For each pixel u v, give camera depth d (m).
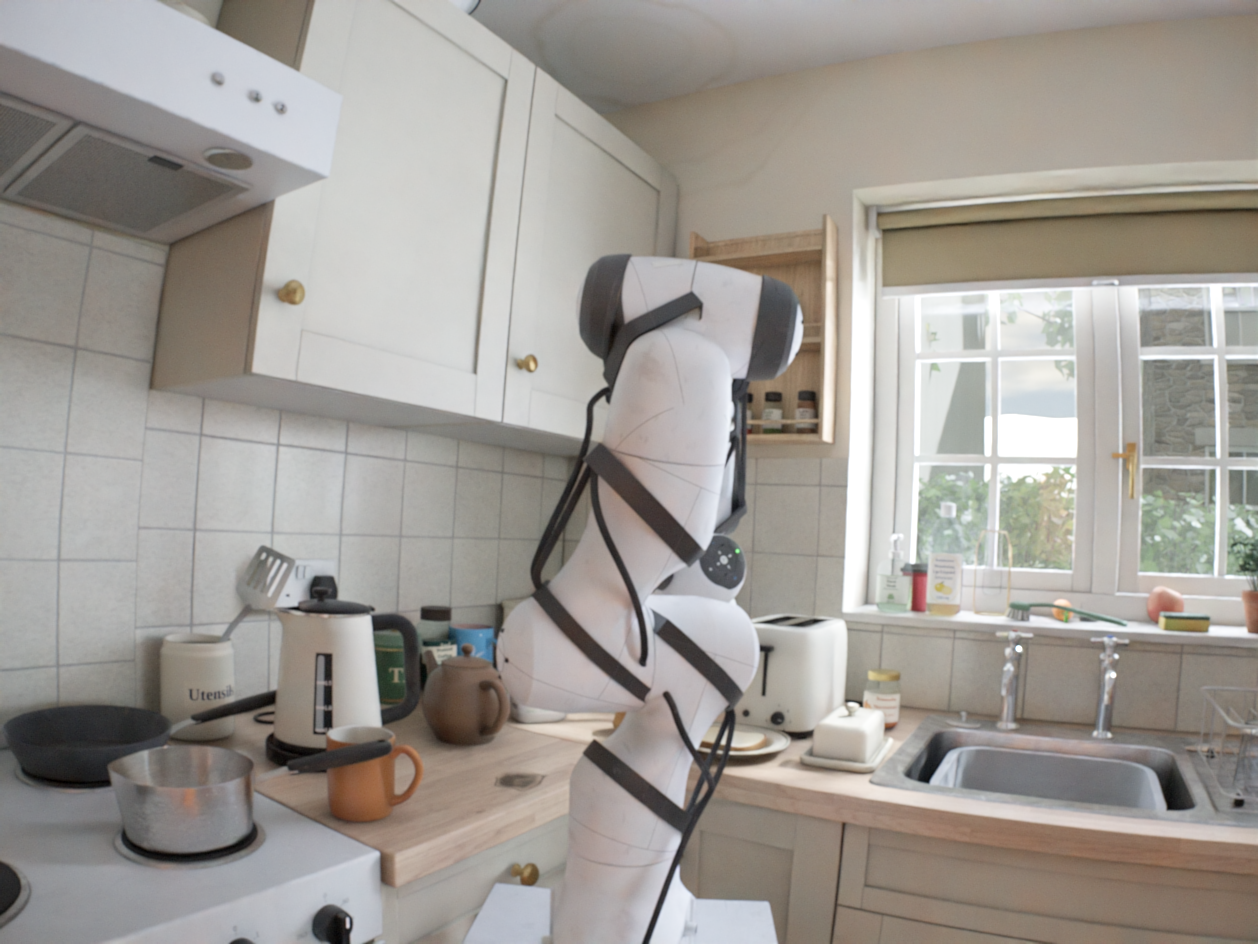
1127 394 1.577
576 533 2.009
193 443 1.134
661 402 0.641
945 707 1.538
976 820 0.931
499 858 0.959
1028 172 1.516
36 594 0.910
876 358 1.857
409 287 1.159
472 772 1.039
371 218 1.083
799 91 1.787
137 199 0.870
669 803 0.691
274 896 0.626
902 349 1.838
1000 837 0.914
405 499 1.549
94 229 0.966
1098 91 1.443
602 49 1.744
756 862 1.123
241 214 0.967
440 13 1.155
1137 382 1.567
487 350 1.312
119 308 1.009
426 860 0.781
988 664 1.503
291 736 0.973
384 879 0.748
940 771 1.187
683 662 0.701
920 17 1.520
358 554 1.443
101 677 0.992
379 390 1.108
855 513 1.728
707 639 0.715
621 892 0.671
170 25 0.654
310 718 0.974
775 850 1.110
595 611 0.664
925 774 1.278
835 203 1.729
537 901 0.860
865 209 1.804
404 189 1.135
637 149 1.716
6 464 0.872
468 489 1.712
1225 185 1.412
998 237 1.674
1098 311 1.605
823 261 1.646
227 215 0.961
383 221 1.104
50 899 0.520
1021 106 1.525
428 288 1.194
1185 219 1.467
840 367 1.704
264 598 1.146
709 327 0.705
